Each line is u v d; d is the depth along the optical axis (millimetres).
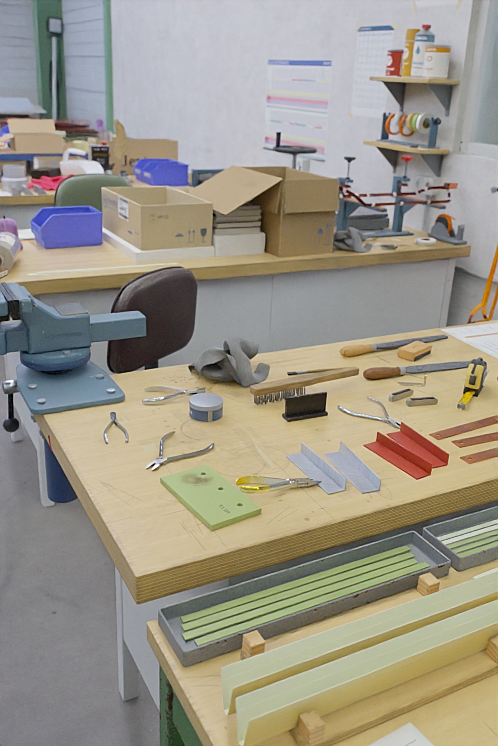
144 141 4762
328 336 2979
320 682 824
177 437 1351
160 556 1017
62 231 2703
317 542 1112
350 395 1568
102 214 2750
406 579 1041
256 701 787
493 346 1908
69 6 8067
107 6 6841
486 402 1566
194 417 1418
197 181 4322
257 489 1157
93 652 1994
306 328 2913
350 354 1776
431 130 3194
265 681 811
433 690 864
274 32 4390
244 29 4706
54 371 1571
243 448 1323
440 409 1522
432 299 3176
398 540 1136
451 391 1614
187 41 5491
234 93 4943
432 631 895
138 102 6579
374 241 3101
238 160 5024
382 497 1188
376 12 3546
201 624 956
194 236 2663
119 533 1063
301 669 833
